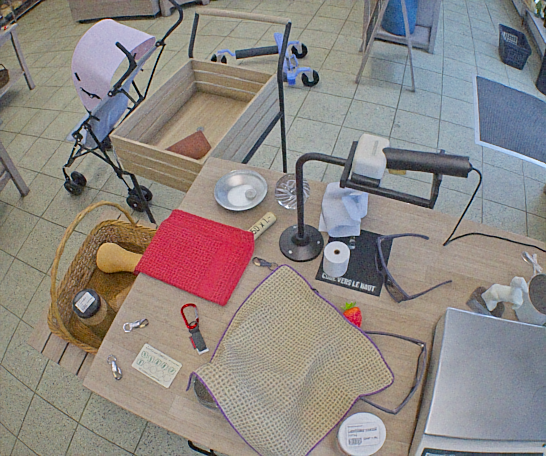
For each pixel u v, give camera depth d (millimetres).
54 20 4197
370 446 540
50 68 3299
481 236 878
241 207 953
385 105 2582
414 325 768
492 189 2133
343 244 818
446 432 550
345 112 2549
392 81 2746
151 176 1448
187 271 857
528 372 586
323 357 727
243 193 984
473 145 2344
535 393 559
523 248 850
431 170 582
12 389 1561
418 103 2592
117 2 3483
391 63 2891
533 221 1987
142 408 696
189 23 3468
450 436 546
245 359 694
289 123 2507
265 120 1567
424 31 3062
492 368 604
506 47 2802
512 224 1985
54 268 879
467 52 3036
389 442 638
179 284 838
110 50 1533
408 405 676
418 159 584
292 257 865
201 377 613
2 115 2939
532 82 2817
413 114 2523
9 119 2873
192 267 862
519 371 591
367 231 902
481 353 623
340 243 820
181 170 1324
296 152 2355
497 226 1984
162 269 862
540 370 583
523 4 3063
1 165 2127
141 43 1769
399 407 630
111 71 1516
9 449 1360
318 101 2626
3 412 1477
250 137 1497
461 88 2703
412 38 2974
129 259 1196
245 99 1675
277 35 2882
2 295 1881
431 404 584
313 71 2637
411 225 907
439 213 922
